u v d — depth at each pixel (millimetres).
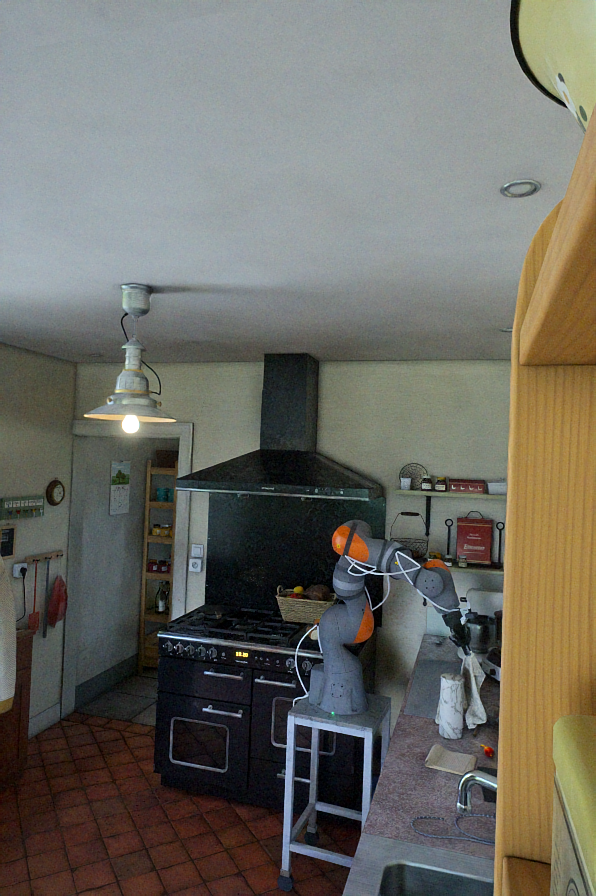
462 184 1356
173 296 2398
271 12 860
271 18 871
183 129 1175
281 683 3082
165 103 1091
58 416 4102
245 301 2429
